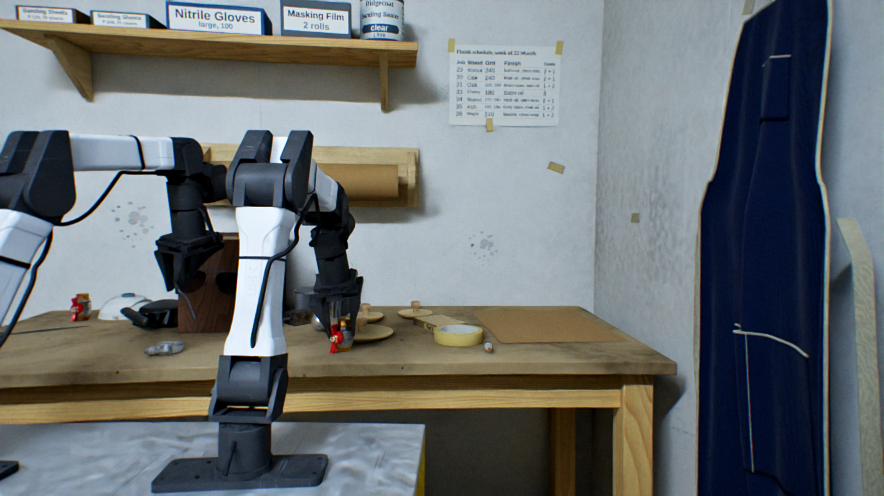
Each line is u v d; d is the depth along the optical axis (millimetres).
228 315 1284
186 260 1116
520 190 1619
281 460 792
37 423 964
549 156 1619
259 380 754
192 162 1077
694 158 1117
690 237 1128
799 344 781
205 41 1361
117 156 969
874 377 674
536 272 1635
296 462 786
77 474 789
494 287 1629
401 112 1582
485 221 1616
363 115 1575
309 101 1563
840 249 769
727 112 911
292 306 1591
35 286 1541
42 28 1329
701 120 1096
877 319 716
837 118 778
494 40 1590
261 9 1393
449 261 1615
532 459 1665
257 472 746
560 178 1625
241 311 774
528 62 1598
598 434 1624
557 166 1622
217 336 1250
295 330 1305
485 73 1591
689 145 1136
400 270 1607
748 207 831
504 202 1617
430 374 1060
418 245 1606
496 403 1118
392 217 1597
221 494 728
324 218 1067
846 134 763
